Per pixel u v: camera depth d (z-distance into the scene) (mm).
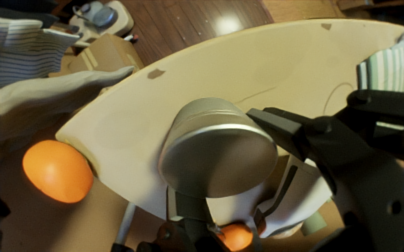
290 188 81
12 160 155
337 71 74
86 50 391
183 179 51
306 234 163
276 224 101
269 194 154
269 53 71
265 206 130
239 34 65
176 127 53
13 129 64
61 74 472
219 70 76
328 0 425
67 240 178
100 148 101
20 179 159
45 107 117
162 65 73
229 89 82
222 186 55
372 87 70
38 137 294
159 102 84
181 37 678
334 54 67
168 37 672
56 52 131
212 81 79
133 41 650
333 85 81
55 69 152
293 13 566
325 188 56
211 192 57
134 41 661
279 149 111
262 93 84
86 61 416
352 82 79
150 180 123
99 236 307
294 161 75
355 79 77
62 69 480
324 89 83
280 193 98
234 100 86
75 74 139
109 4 414
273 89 83
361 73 69
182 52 70
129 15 520
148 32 641
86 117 85
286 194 87
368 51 59
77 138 94
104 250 267
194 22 631
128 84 77
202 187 54
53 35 92
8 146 88
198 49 69
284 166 124
